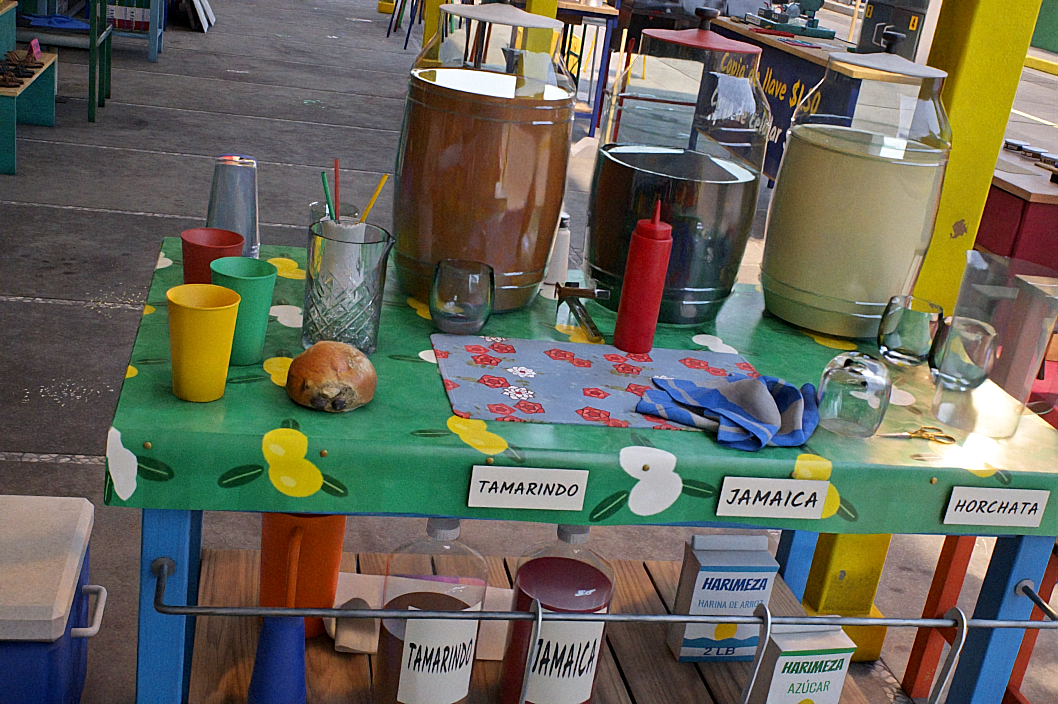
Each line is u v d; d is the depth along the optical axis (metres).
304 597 1.808
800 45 5.528
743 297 2.001
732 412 1.491
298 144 6.251
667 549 2.837
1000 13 2.069
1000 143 2.159
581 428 1.417
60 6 9.144
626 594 2.089
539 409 1.446
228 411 1.327
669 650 1.950
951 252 2.222
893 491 1.454
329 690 1.736
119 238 4.415
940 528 1.487
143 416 1.287
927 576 2.892
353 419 1.353
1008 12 2.071
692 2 7.262
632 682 1.856
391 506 1.335
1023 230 3.779
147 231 4.538
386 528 2.746
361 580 2.012
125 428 1.256
